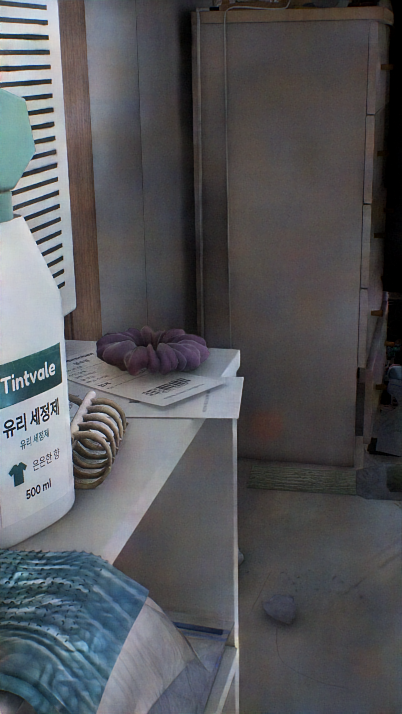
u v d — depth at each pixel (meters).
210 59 2.111
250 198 2.186
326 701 1.494
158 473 0.656
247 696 1.509
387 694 1.507
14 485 0.544
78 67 1.387
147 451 0.686
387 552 1.934
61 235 0.878
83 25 1.397
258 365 2.309
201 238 2.232
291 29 2.049
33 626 0.456
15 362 0.528
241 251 2.230
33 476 0.555
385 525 2.044
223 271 2.257
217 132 2.158
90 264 1.483
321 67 2.058
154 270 2.035
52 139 0.844
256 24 2.064
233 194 2.193
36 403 0.547
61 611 0.473
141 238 1.931
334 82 2.061
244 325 2.286
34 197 0.816
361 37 2.019
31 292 0.533
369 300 2.258
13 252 0.525
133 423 0.739
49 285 0.548
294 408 2.321
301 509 2.123
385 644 1.634
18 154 0.526
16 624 0.458
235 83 2.114
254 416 2.354
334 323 2.229
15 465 0.541
